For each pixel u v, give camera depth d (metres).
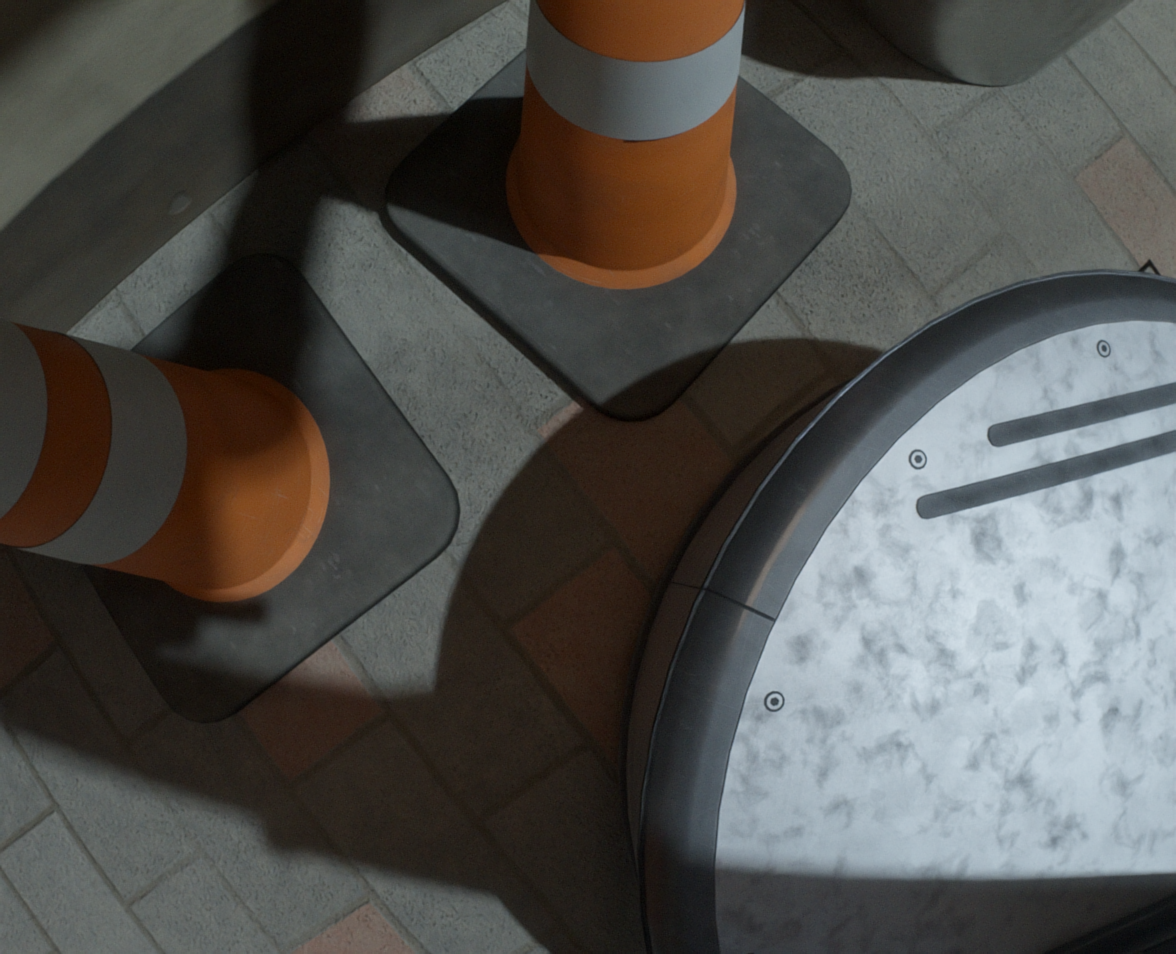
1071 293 0.343
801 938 0.316
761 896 0.318
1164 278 0.357
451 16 0.602
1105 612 0.327
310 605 0.566
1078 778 0.320
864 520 0.331
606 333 0.581
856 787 0.322
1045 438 0.334
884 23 0.604
